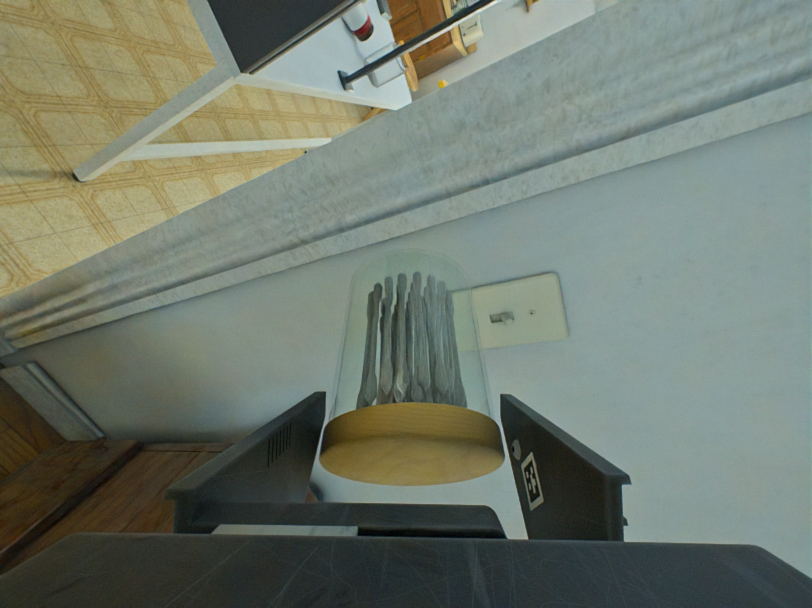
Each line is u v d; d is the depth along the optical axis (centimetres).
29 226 87.6
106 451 64.1
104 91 109.4
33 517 52.2
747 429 32.0
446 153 26.5
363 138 27.8
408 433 10.1
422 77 339.7
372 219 31.6
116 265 45.8
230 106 156.4
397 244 33.6
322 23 60.9
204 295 46.1
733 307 27.3
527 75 22.6
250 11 61.4
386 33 157.6
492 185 26.5
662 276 27.8
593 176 24.4
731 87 20.1
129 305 49.3
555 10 288.4
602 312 30.7
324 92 97.7
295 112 201.5
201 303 47.1
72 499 54.6
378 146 27.7
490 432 11.3
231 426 61.4
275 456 8.4
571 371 34.6
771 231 24.2
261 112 174.6
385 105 144.2
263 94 178.5
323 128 227.1
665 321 29.4
